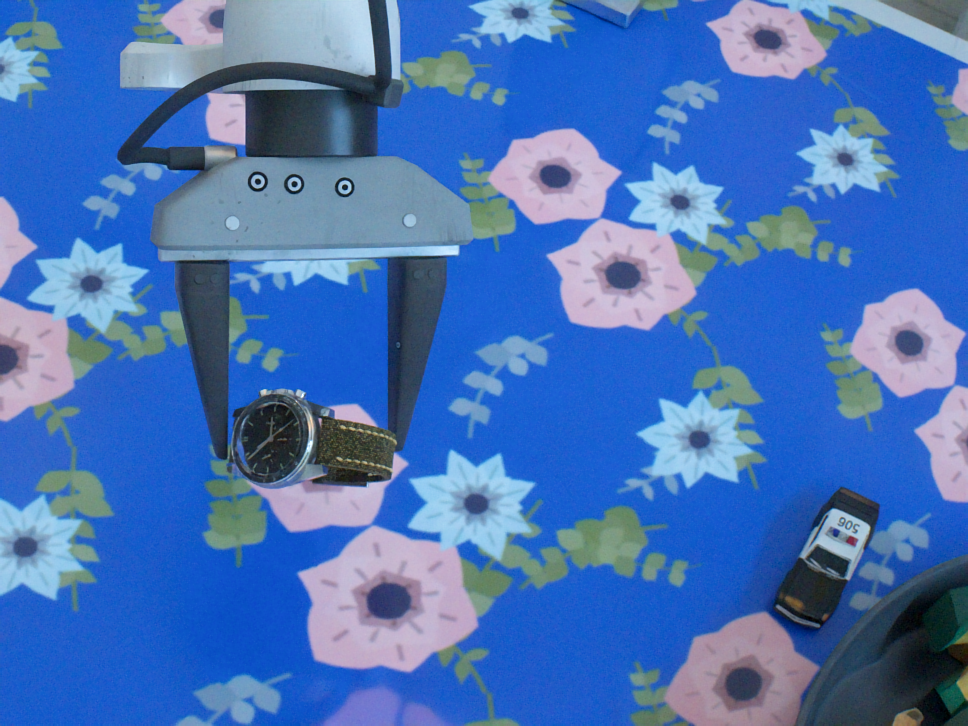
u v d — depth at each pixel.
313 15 0.568
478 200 0.879
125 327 0.808
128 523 0.706
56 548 0.693
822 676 0.553
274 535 0.699
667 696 0.608
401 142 0.920
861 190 0.871
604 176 0.892
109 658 0.642
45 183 0.896
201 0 1.033
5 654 0.642
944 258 0.819
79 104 0.952
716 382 0.761
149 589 0.674
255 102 0.588
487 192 0.884
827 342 0.777
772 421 0.736
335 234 0.576
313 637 0.651
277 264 0.844
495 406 0.759
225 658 0.642
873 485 0.694
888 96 0.939
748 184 0.881
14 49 0.995
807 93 0.945
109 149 0.919
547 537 0.690
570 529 0.693
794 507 0.689
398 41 0.593
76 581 0.677
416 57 0.983
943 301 0.792
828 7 1.017
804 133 0.914
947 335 0.771
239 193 0.572
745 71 0.964
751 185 0.880
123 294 0.827
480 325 0.804
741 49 0.982
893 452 0.709
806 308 0.798
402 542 0.693
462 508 0.708
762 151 0.903
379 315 0.812
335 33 0.568
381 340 0.798
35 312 0.816
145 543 0.696
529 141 0.918
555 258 0.841
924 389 0.741
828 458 0.712
